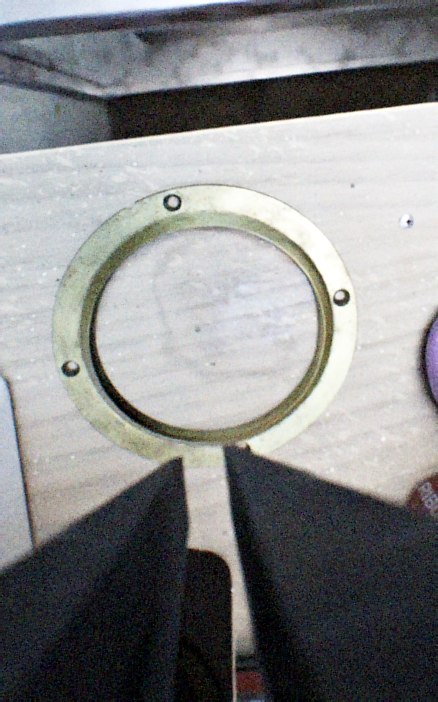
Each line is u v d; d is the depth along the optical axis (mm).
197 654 154
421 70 1005
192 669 149
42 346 174
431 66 1007
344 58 828
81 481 183
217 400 187
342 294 189
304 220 179
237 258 181
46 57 543
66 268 172
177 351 182
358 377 194
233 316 183
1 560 155
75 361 173
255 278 183
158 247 176
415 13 797
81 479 183
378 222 187
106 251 170
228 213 174
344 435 197
